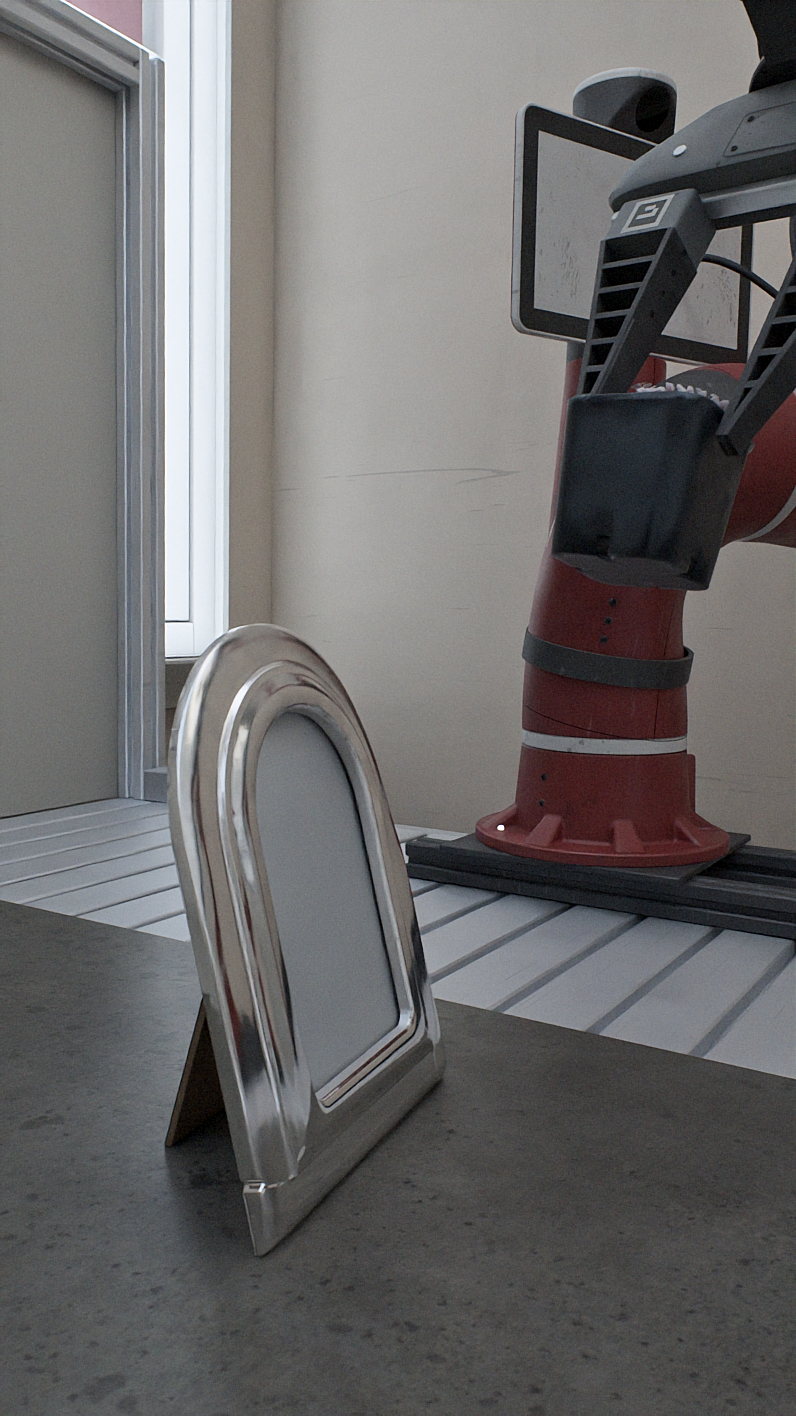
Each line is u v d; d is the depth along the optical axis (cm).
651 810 89.0
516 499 146.2
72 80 122.0
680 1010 65.5
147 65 125.7
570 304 85.8
